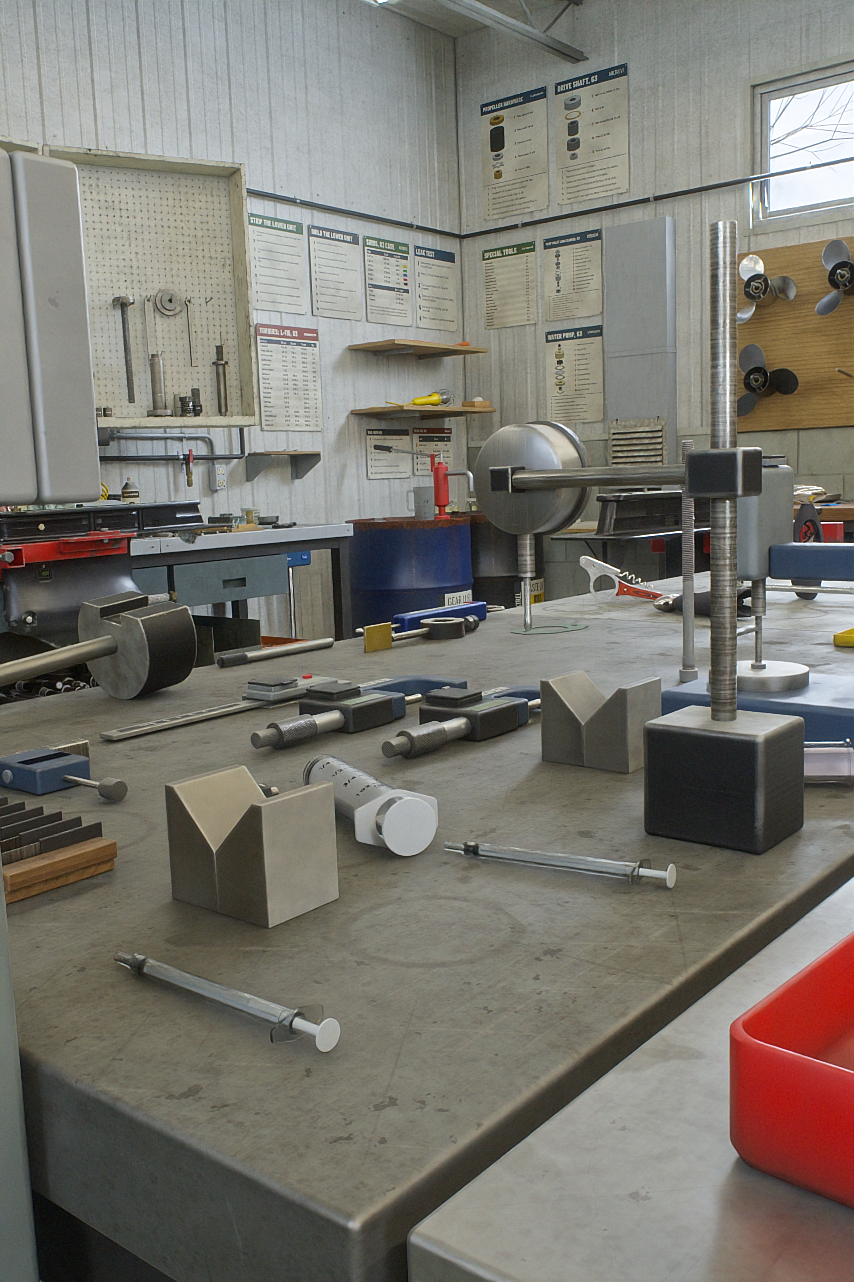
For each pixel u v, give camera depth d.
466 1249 0.264
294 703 0.921
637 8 5.367
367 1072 0.345
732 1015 0.372
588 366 5.764
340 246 5.458
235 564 4.176
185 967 0.425
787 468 0.762
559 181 5.730
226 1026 0.377
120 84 4.500
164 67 4.651
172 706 0.927
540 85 5.739
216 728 0.838
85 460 0.359
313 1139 0.311
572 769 0.686
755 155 5.128
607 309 5.559
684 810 0.542
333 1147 0.307
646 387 5.483
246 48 4.966
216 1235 0.311
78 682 3.830
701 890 0.483
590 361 5.753
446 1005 0.387
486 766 0.700
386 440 5.788
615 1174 0.290
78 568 3.260
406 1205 0.289
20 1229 0.355
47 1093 0.358
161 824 0.605
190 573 4.022
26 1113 0.367
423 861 0.532
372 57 5.554
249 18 4.969
